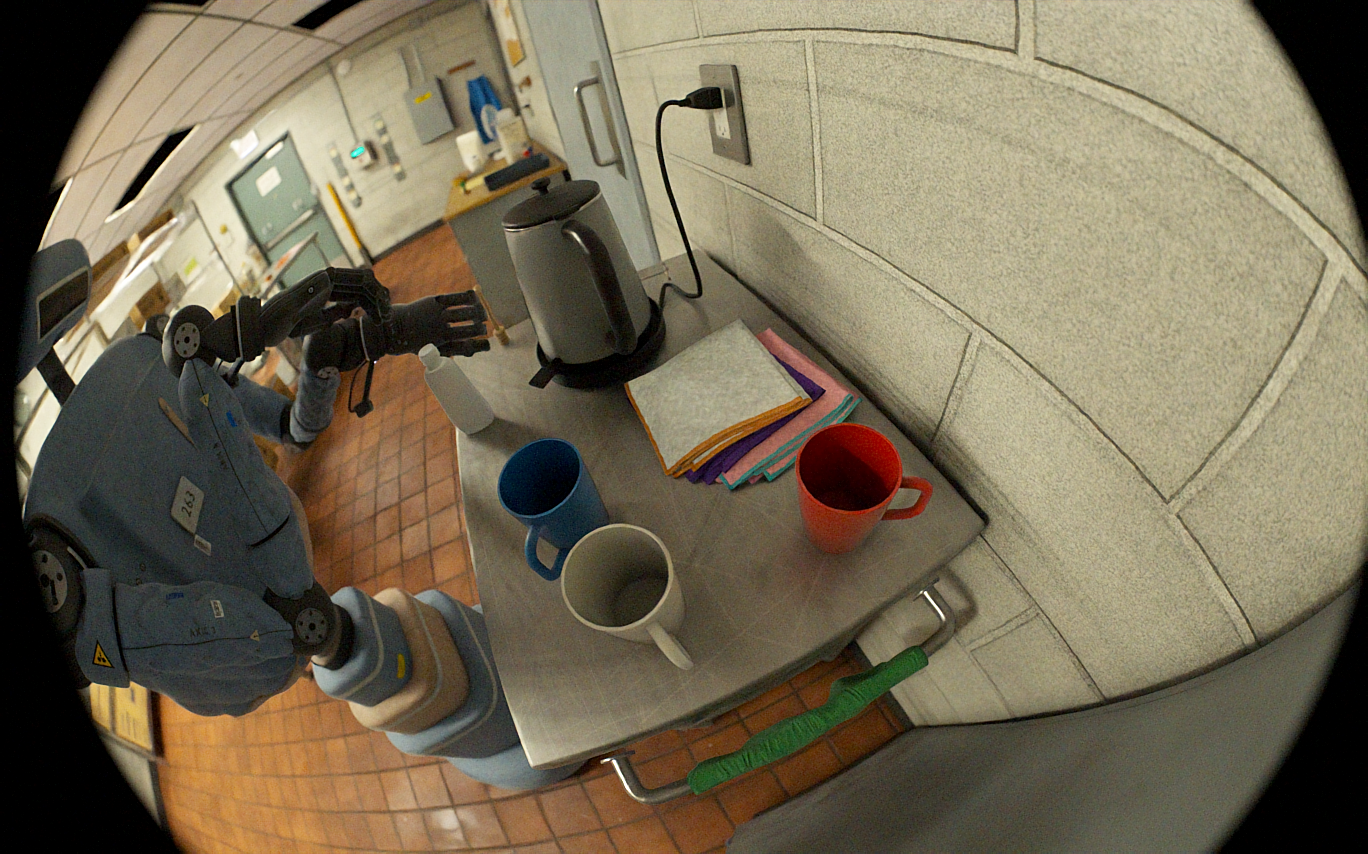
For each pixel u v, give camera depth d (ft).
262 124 6.739
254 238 9.111
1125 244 0.459
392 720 1.633
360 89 8.400
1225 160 0.183
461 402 1.572
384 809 2.229
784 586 1.119
